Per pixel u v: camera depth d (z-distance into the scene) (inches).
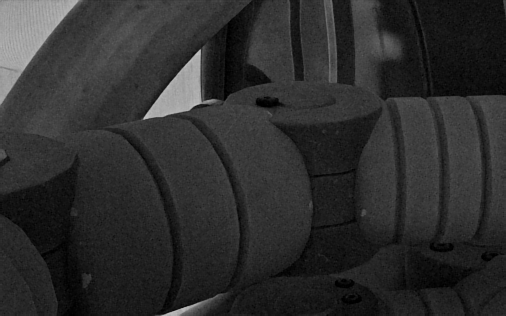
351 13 11.01
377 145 6.54
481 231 6.93
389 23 10.92
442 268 7.71
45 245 5.11
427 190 6.60
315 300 7.21
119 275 5.41
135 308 5.62
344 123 6.37
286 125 6.27
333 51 10.91
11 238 4.76
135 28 9.00
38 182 5.02
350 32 11.03
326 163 6.39
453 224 6.78
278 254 6.22
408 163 6.56
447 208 6.69
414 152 6.59
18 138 5.62
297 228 6.23
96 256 5.31
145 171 5.60
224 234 5.83
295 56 11.14
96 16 8.96
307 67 11.26
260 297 7.25
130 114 9.11
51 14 14.94
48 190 5.06
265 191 6.01
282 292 7.34
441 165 6.63
